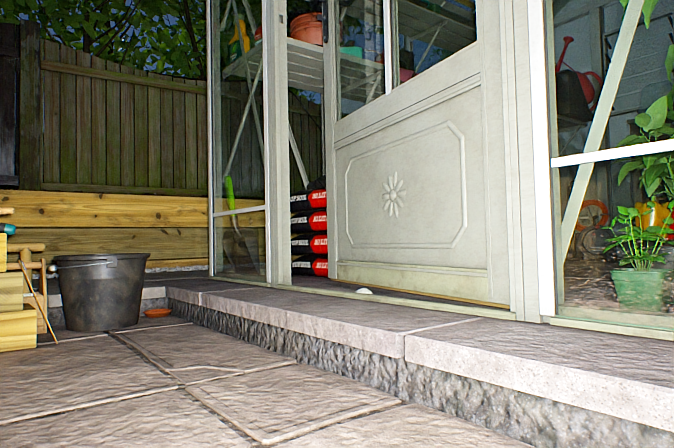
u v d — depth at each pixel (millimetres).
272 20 1645
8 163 3148
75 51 3422
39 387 872
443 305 1019
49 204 2547
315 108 4700
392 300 1144
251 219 3274
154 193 3666
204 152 3981
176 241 2951
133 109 3664
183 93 3894
